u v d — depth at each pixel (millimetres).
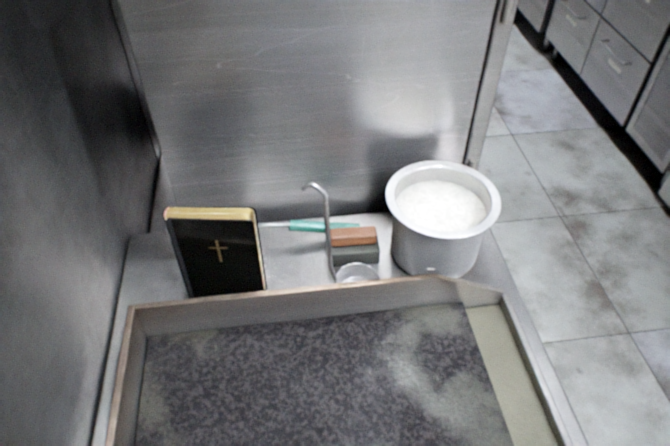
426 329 935
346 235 1030
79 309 835
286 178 1104
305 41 899
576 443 823
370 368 883
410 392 854
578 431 836
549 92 3062
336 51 919
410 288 930
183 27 856
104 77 1066
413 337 924
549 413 836
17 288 653
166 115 964
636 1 2401
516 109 2944
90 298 885
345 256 1042
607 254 2218
